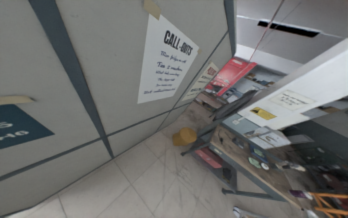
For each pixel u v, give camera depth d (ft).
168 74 1.321
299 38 6.112
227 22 1.271
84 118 0.964
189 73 1.787
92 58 0.610
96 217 2.233
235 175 4.093
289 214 4.157
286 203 4.572
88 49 0.562
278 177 2.720
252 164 2.712
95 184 2.666
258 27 6.831
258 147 3.619
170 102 2.436
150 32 0.709
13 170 0.896
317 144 10.084
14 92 0.503
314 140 10.624
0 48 0.382
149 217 2.541
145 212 2.588
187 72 1.696
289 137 12.768
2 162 0.764
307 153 10.030
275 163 3.036
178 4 0.694
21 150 0.789
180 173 3.827
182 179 3.666
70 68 0.571
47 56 0.480
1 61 0.407
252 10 5.631
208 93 9.301
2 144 0.651
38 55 0.459
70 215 2.120
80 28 0.478
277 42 7.538
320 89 2.236
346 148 8.266
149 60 0.910
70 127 0.938
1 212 1.325
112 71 0.766
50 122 0.763
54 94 0.629
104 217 2.270
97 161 2.328
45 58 0.481
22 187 1.191
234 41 1.979
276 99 2.768
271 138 6.765
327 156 7.434
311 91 2.329
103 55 0.637
